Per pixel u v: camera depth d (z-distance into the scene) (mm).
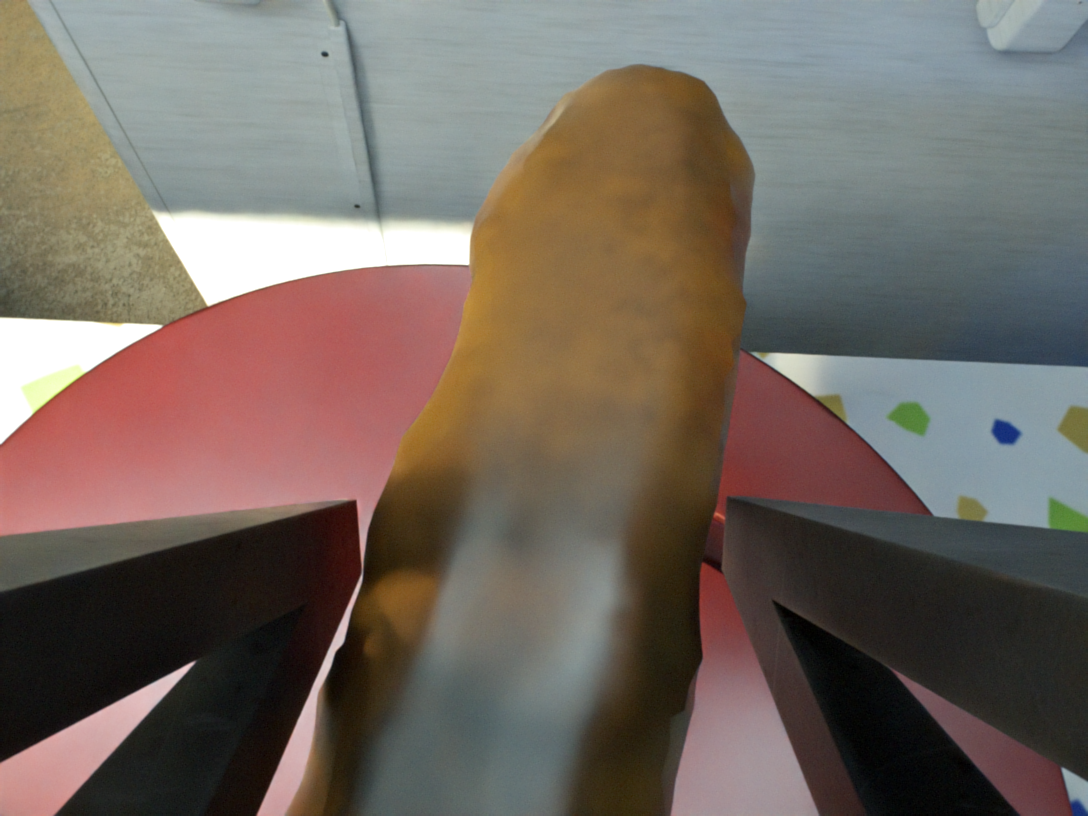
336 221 958
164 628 68
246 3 622
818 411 183
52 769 191
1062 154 846
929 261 1031
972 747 175
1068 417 487
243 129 817
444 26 700
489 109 790
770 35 707
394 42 716
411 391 191
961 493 468
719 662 180
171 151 848
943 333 1207
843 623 78
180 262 1368
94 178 1403
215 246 1007
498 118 802
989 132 817
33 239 1362
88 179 1402
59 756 191
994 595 55
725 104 783
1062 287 1087
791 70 744
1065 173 874
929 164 861
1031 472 475
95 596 59
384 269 194
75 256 1358
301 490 191
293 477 192
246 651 91
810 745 87
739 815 177
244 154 852
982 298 1114
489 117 800
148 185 899
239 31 706
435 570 97
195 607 73
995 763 174
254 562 83
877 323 1180
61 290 1339
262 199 921
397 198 918
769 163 861
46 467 197
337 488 191
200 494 193
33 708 54
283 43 718
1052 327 1188
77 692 58
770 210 935
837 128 812
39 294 1334
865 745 81
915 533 72
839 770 80
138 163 865
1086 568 55
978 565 57
